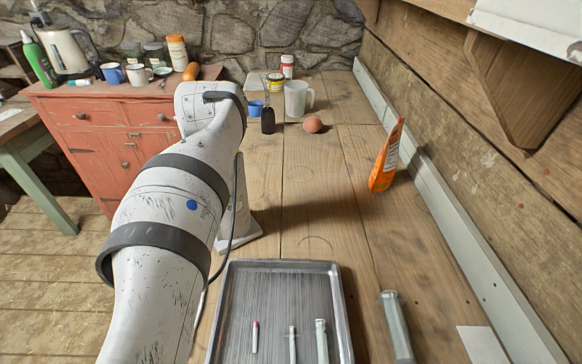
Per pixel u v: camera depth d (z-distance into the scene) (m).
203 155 0.270
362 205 0.681
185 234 0.201
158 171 0.238
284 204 0.683
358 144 0.902
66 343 1.232
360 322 0.464
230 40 1.415
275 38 1.407
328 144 0.901
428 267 0.547
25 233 1.715
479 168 0.536
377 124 1.016
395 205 0.682
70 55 1.239
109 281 0.214
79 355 1.198
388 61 1.023
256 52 1.477
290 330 0.445
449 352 0.430
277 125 0.999
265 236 0.605
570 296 0.363
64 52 1.221
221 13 1.341
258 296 0.495
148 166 0.246
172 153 0.255
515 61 0.323
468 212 0.566
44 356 1.192
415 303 0.490
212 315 0.472
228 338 0.440
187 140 0.281
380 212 0.663
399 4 0.934
